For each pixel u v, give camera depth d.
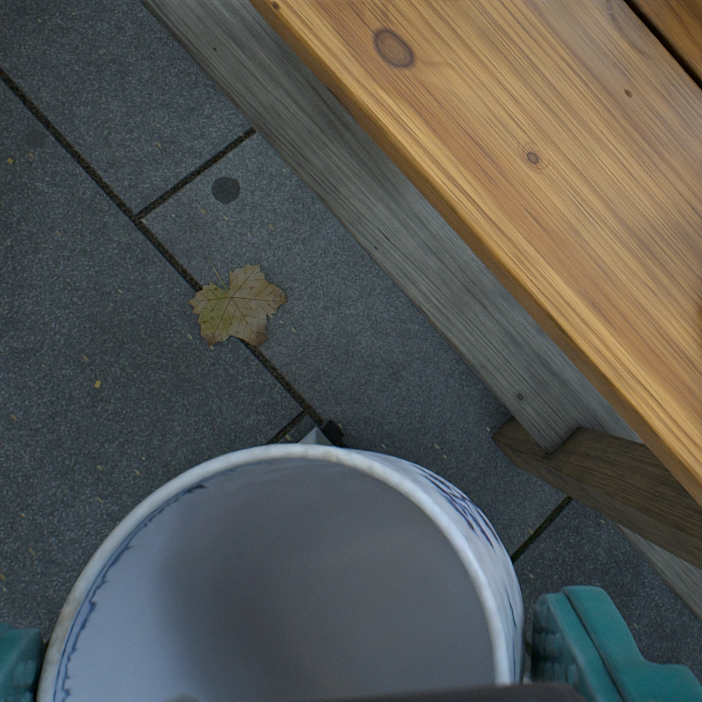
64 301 1.032
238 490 0.142
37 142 1.055
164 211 1.079
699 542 0.525
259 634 0.165
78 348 1.026
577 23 0.404
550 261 0.379
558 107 0.394
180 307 1.064
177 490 0.126
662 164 0.402
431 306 0.871
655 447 0.392
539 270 0.377
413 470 0.138
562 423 0.885
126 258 1.058
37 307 1.023
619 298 0.385
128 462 1.019
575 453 0.823
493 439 1.119
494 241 0.374
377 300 1.129
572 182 0.389
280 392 1.077
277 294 1.095
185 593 0.149
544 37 0.398
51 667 0.121
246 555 0.162
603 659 0.122
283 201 1.120
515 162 0.383
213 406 1.054
